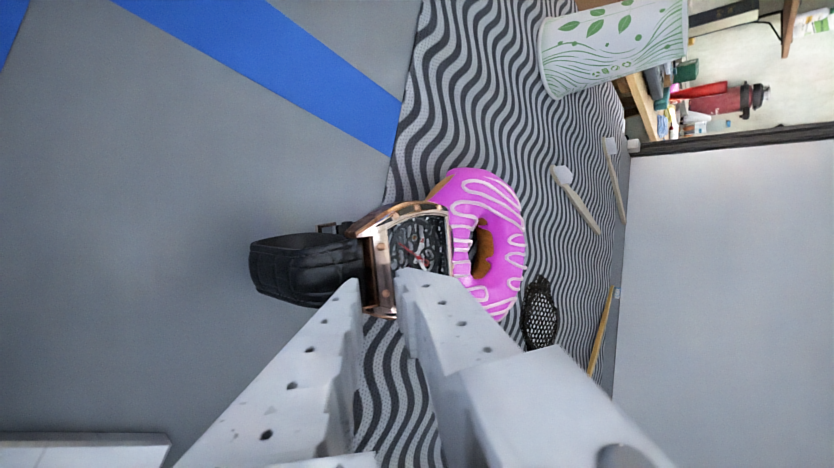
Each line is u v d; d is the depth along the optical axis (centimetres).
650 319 58.0
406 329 9.4
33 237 9.7
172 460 12.3
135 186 11.4
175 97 12.1
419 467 22.0
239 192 13.8
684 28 31.3
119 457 10.5
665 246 59.1
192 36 12.5
